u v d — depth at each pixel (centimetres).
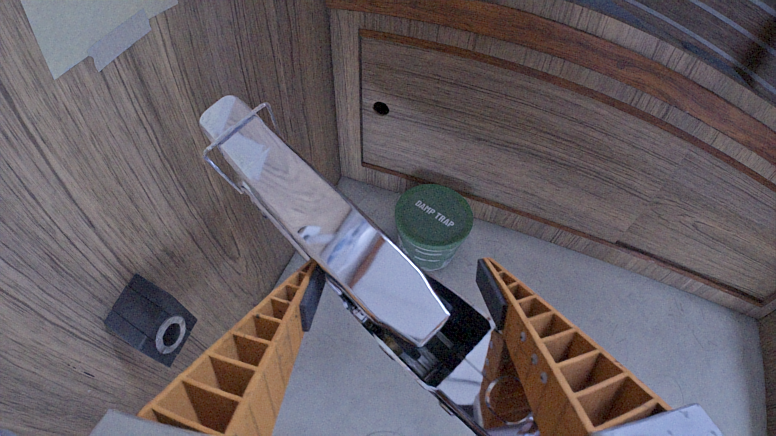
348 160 59.1
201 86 25.0
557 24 29.1
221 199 32.9
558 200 48.5
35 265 14.8
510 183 50.0
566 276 51.5
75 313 18.5
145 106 20.4
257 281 45.4
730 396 36.1
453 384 9.3
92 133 16.9
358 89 46.8
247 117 13.3
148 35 18.1
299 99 40.8
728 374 38.5
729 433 32.4
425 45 38.1
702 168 33.5
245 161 12.7
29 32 10.3
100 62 15.5
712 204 36.1
